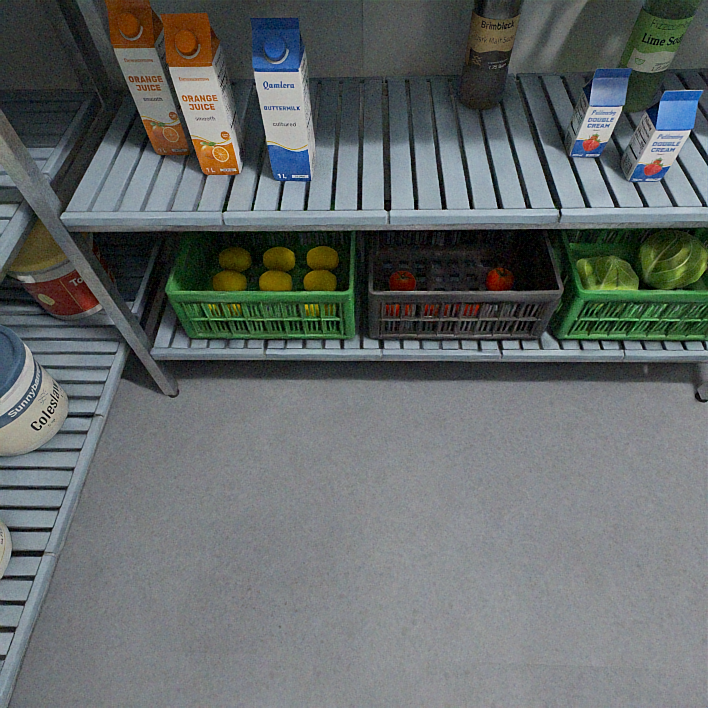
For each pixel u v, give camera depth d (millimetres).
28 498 951
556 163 841
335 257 1209
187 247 1118
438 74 1058
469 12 960
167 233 1389
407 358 1125
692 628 979
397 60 1037
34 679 967
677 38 814
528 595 1020
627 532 1084
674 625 982
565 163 840
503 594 1023
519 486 1150
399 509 1128
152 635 1002
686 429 1217
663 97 715
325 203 802
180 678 959
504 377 1318
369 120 935
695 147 853
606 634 977
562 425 1234
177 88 730
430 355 1112
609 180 811
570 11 955
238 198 817
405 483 1163
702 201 782
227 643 989
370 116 942
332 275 1169
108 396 1080
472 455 1196
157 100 806
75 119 971
